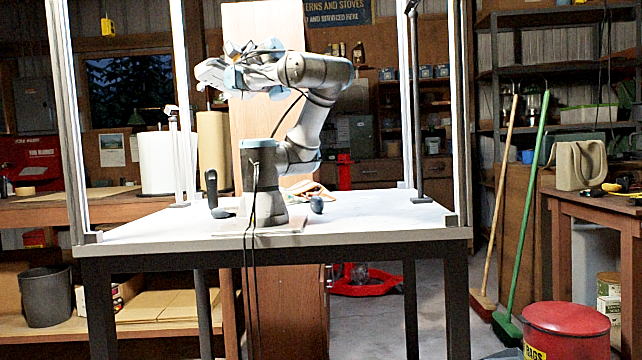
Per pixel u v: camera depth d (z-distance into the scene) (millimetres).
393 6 4290
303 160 1109
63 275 2279
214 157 2109
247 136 1835
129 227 1188
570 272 2126
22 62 4431
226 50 1260
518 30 4234
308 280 1881
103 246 986
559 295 2137
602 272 2164
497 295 2953
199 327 1759
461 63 922
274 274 1882
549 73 4116
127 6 4356
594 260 2375
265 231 978
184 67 1715
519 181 2422
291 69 939
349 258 972
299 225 1017
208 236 1001
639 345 1621
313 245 964
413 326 1719
